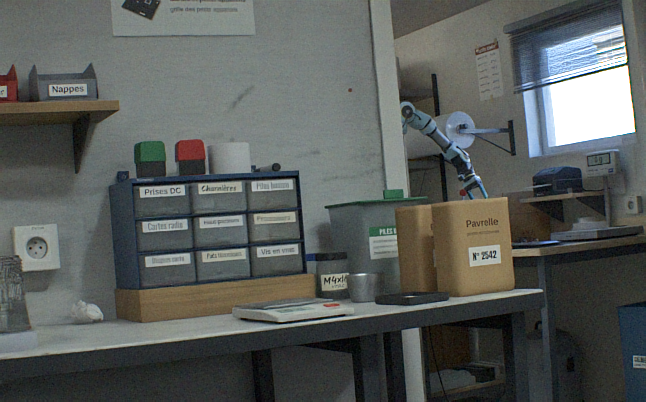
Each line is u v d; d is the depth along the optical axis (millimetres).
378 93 1976
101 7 1714
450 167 5425
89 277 1670
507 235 1585
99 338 1307
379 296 1540
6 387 1581
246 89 1844
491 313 1489
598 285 4384
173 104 1770
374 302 1604
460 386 4629
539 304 1538
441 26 5413
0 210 1601
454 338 5011
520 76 4769
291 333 1322
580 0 4281
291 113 1887
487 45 5040
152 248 1588
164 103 1762
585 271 4462
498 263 1577
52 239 1604
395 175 1979
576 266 4519
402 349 1911
